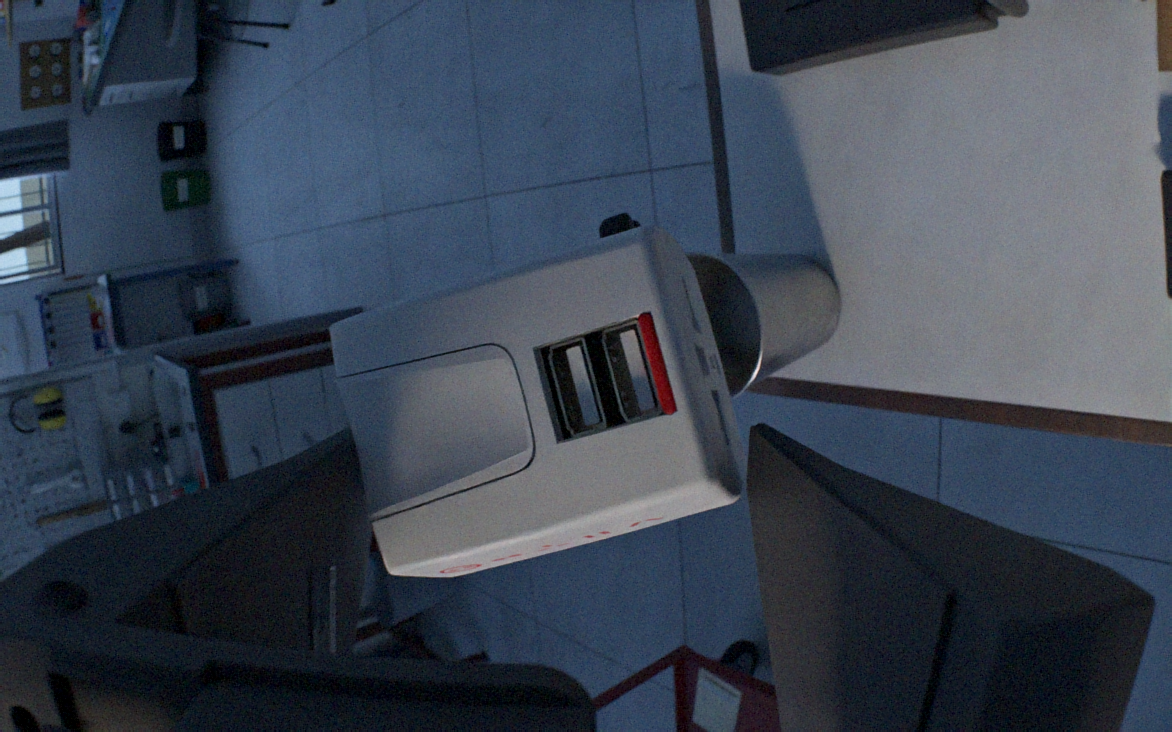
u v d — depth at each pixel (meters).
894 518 0.083
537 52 1.701
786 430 1.372
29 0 3.205
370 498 0.116
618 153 1.568
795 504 0.107
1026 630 0.056
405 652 2.896
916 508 0.086
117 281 3.466
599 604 1.924
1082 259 0.282
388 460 0.116
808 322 0.363
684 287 0.135
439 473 0.112
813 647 0.097
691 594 1.649
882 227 0.361
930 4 0.284
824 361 0.404
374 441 0.117
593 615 1.954
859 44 0.319
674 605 1.700
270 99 3.132
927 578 0.068
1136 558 0.879
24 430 1.902
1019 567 0.067
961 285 0.333
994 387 0.328
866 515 0.085
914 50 0.324
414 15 2.084
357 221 2.602
